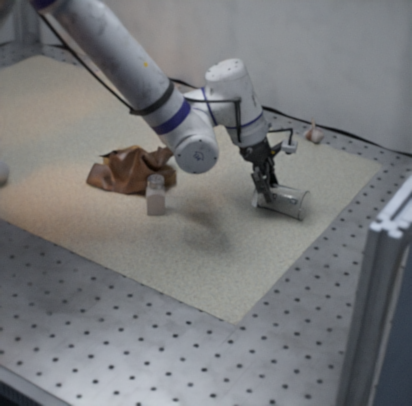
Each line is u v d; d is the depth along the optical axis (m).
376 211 2.100
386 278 0.970
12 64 2.801
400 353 1.101
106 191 2.124
